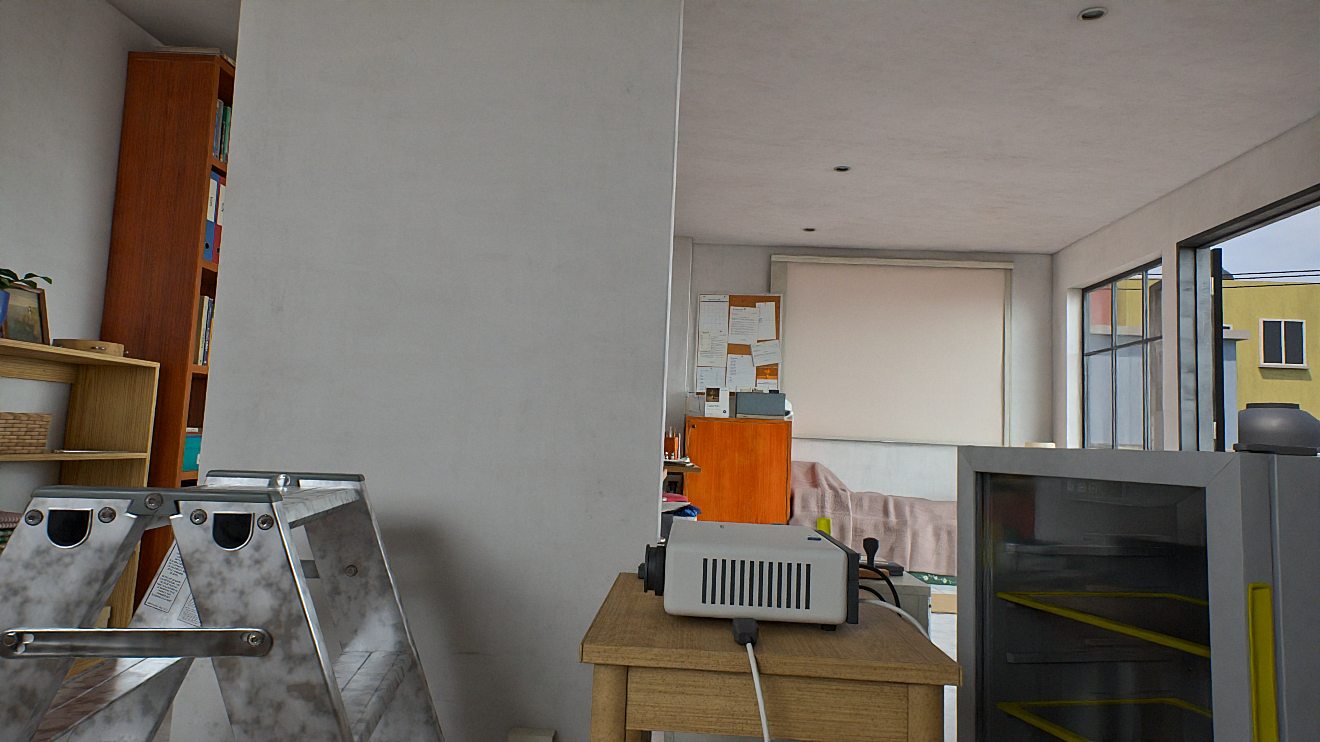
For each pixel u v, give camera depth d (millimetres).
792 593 969
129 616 2892
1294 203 3756
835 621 966
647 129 1464
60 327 2923
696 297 6217
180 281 3114
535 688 1381
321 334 1453
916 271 6136
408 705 1154
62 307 2929
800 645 914
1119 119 3713
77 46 2961
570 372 1429
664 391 1450
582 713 1374
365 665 1082
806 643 925
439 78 1489
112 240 3139
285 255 1470
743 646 897
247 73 1504
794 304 6150
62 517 776
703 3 2882
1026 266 6136
